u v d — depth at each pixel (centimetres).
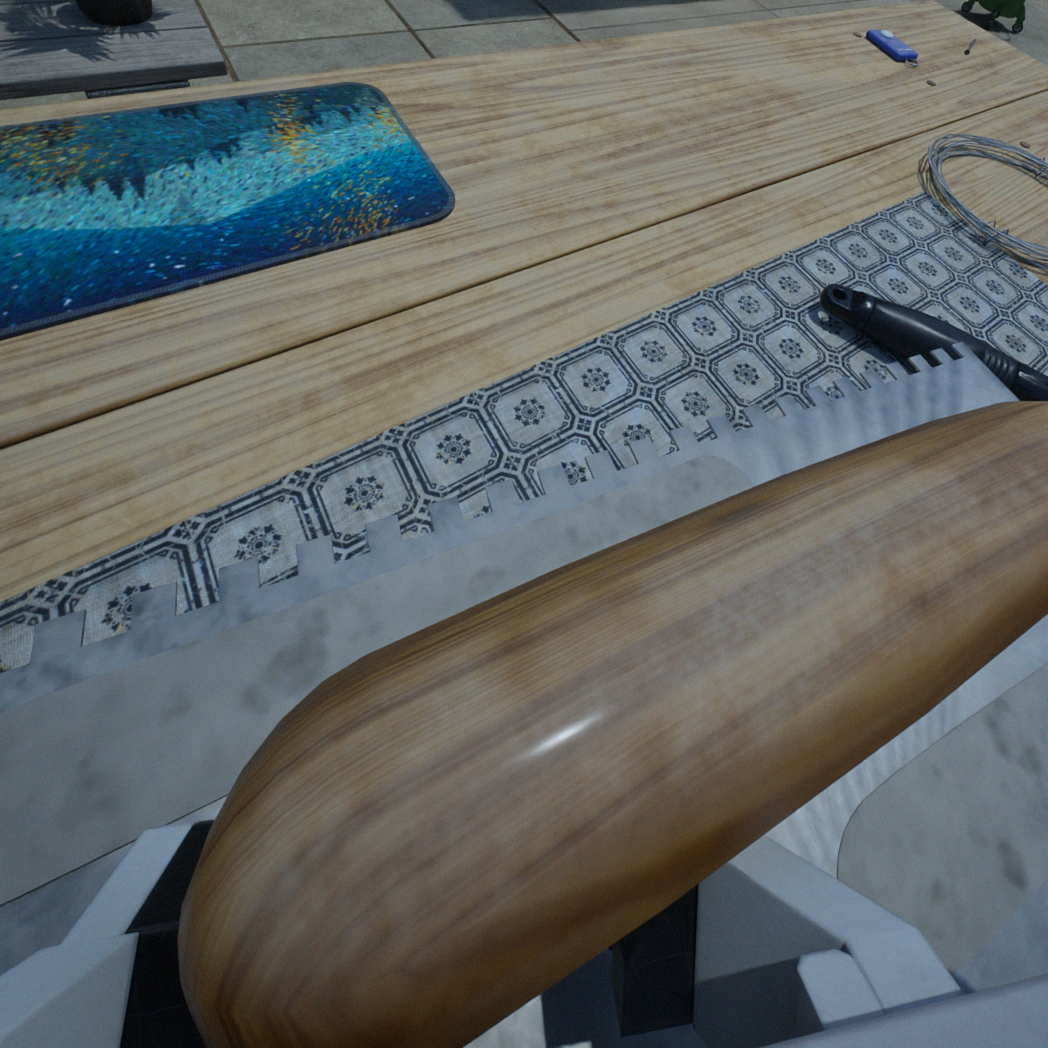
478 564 12.7
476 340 34.5
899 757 12.2
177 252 33.7
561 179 46.2
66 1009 5.4
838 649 7.1
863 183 55.8
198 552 24.4
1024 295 49.3
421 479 28.4
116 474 25.8
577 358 35.1
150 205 35.4
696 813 5.9
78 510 24.6
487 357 33.9
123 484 25.6
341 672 6.4
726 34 72.0
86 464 25.8
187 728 9.7
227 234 35.3
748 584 7.3
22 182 34.5
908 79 75.1
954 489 9.2
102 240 33.1
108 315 30.6
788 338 40.0
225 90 44.5
